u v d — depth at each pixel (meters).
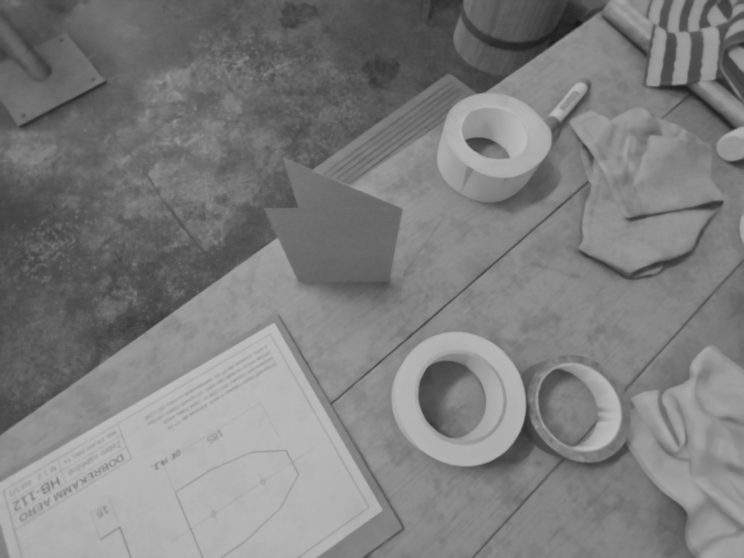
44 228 1.395
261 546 0.328
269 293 0.412
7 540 0.327
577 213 0.450
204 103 1.604
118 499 0.339
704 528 0.337
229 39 1.736
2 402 1.185
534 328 0.402
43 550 0.325
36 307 1.291
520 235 0.439
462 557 0.331
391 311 0.406
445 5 1.829
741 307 0.412
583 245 0.417
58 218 1.410
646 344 0.397
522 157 0.414
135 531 0.330
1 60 1.678
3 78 1.626
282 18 1.787
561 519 0.341
